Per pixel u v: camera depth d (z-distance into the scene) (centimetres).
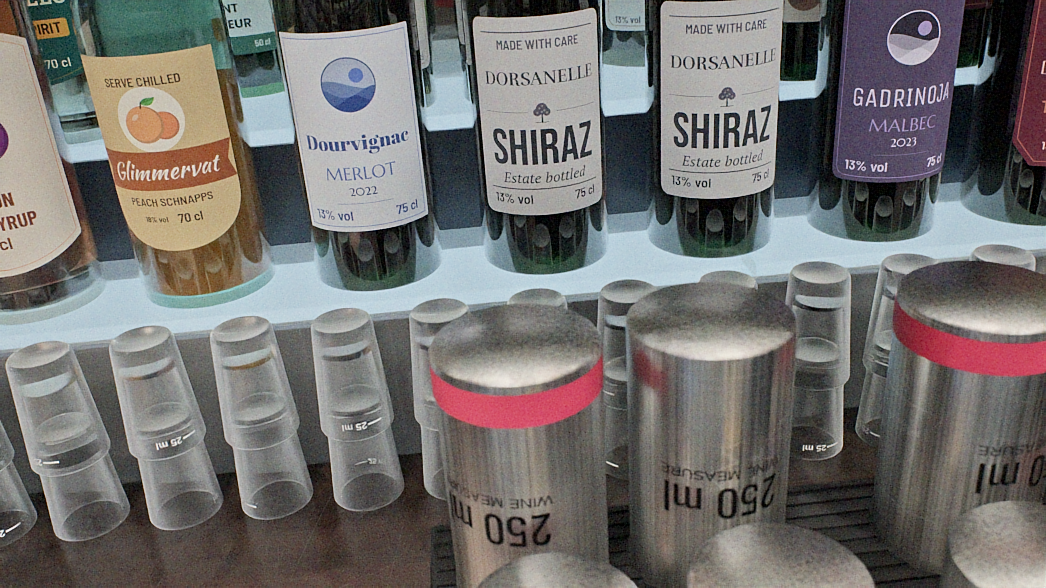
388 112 48.6
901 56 49.3
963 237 53.9
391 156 49.5
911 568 34.8
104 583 47.4
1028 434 31.3
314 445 55.1
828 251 53.3
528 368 29.5
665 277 54.5
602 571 28.3
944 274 33.7
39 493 54.8
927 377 31.8
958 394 31.2
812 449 52.6
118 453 54.1
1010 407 30.8
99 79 46.8
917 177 52.3
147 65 46.0
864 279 53.6
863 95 50.8
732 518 32.1
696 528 32.4
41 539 51.0
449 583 35.4
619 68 66.1
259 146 57.3
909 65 49.4
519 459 29.9
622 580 27.9
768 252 56.8
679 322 31.7
